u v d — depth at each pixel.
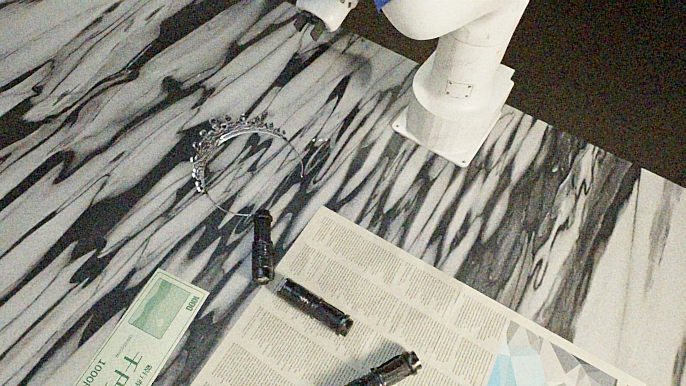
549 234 0.469
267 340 0.404
